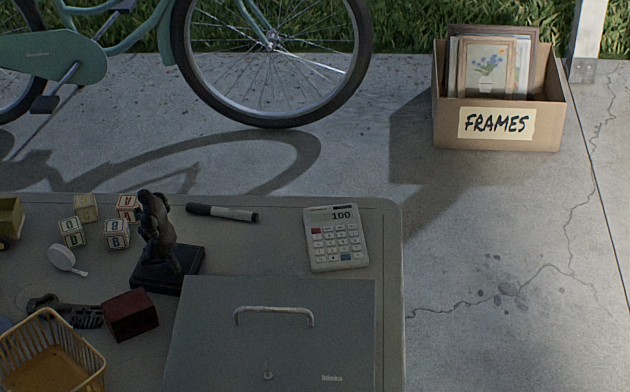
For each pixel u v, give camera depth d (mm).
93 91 3211
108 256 1540
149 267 1483
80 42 2793
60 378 1339
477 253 2562
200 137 2990
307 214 1583
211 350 1267
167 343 1395
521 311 2394
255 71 3278
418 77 3230
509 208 2701
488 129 2855
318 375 1232
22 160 2922
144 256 1463
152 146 2960
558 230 2625
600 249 2562
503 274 2498
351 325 1298
